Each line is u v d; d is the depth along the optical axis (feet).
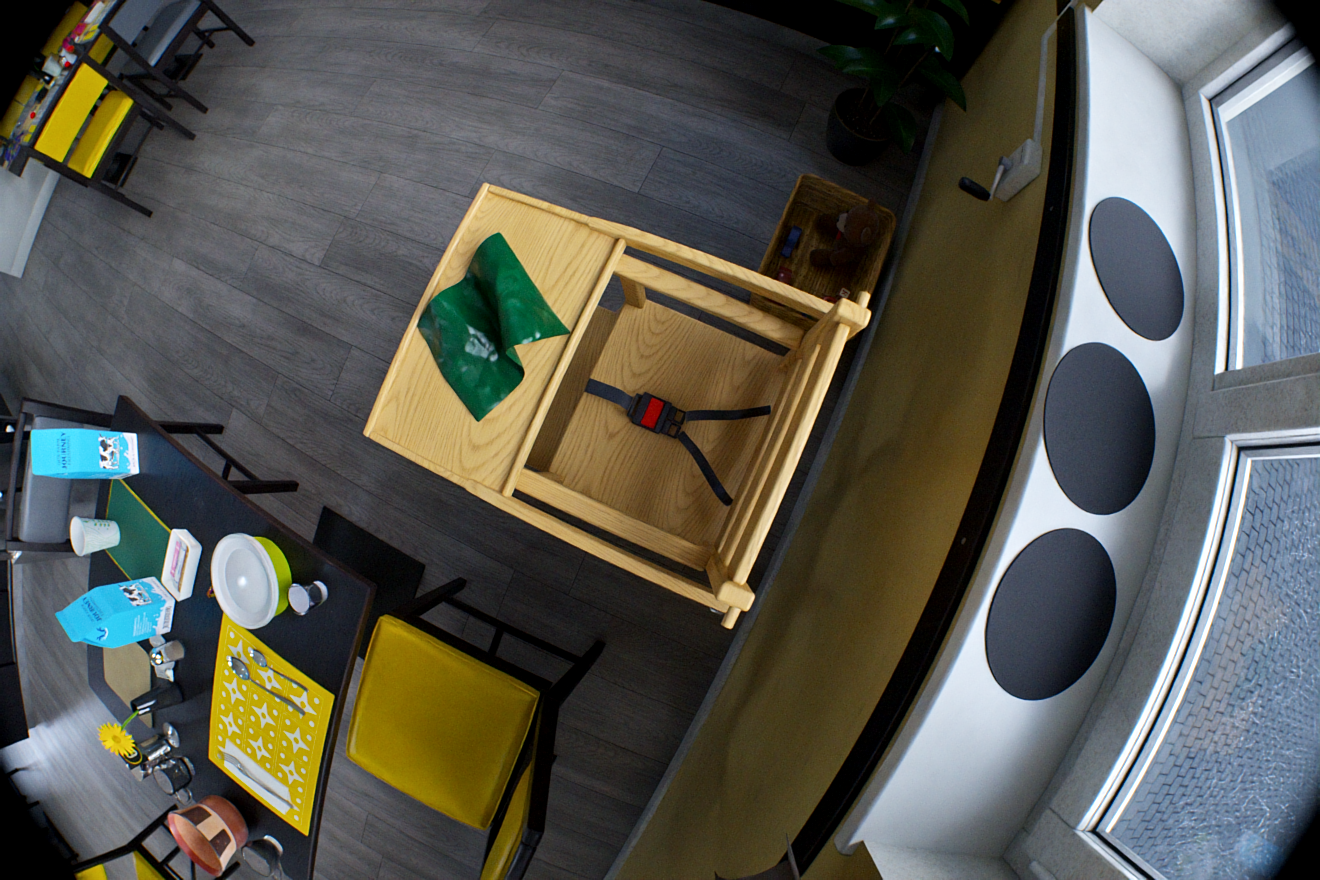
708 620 4.733
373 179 4.979
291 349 4.878
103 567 2.312
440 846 4.578
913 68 3.344
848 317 1.891
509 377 2.393
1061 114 1.978
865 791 1.703
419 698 3.208
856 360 4.724
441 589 4.226
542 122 5.001
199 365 4.877
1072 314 1.623
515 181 4.961
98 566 2.312
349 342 4.878
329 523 4.721
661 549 2.412
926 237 4.042
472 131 5.001
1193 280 1.636
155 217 5.009
